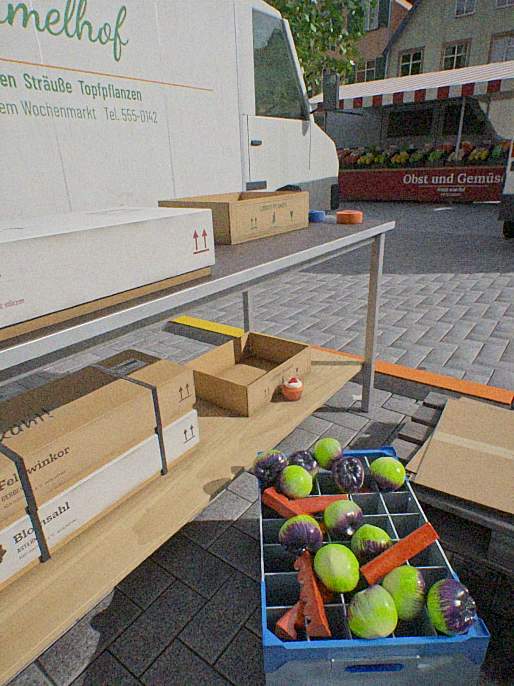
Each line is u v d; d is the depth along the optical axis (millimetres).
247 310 2055
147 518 1035
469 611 729
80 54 2709
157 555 1204
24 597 854
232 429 1369
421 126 11331
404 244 5377
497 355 2318
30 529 887
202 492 1110
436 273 3986
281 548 919
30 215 2667
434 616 716
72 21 2631
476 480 1191
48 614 820
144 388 1084
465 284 3610
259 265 967
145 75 3102
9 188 2541
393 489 1036
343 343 2547
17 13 2392
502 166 8815
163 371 1171
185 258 824
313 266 4443
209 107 3646
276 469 1054
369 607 716
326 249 1196
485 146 9341
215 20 3507
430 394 1675
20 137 2532
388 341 2549
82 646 981
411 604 744
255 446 1282
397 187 10158
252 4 3950
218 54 3606
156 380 1123
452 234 5940
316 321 2916
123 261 711
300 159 5021
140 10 2970
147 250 747
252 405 1429
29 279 593
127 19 2908
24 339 589
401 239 5722
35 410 1004
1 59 2376
